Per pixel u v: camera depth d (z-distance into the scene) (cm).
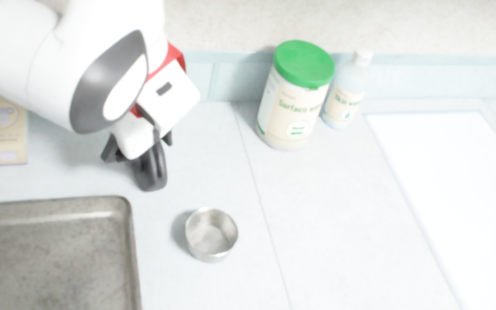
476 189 95.6
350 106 94.6
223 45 88.6
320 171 90.8
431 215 89.1
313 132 97.1
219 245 76.4
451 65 106.4
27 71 45.6
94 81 45.3
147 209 78.2
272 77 84.7
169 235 76.0
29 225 72.3
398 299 76.7
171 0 79.9
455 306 78.0
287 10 86.5
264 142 92.4
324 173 90.7
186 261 73.7
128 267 70.6
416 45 99.7
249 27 87.2
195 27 84.5
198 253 72.0
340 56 96.5
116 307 67.1
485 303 79.2
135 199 79.0
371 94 106.9
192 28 84.5
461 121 108.4
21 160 78.3
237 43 89.0
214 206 81.1
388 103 107.7
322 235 81.7
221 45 88.5
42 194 76.2
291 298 73.3
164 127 57.9
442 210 90.3
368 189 90.3
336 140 96.9
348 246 81.3
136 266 68.3
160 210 78.6
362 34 94.4
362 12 90.7
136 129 65.6
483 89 114.7
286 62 82.8
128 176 81.6
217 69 91.8
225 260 75.1
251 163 88.7
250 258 76.2
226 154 88.9
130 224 72.4
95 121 47.6
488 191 95.9
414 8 92.9
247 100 99.5
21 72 45.8
